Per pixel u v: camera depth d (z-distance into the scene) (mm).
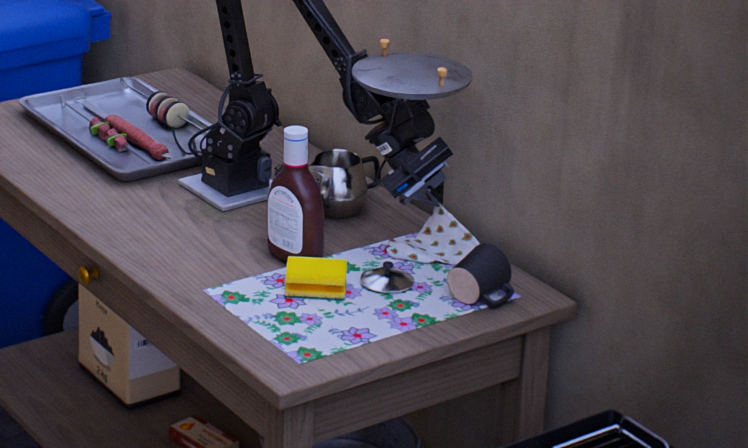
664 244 3076
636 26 3048
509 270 3238
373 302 3222
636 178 3106
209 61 4197
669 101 3013
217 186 3601
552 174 3282
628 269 3159
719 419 3036
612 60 3108
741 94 2881
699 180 2986
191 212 3540
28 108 3916
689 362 3073
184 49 4281
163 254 3373
